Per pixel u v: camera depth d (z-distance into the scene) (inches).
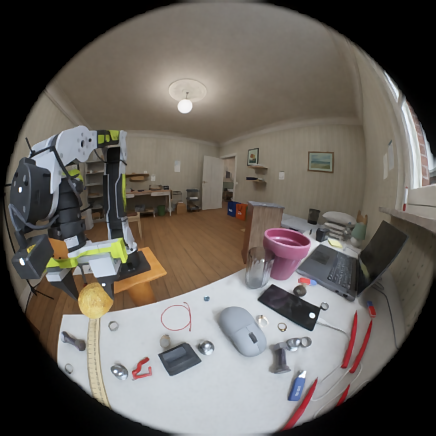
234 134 137.99
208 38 14.30
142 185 133.12
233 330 5.90
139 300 14.37
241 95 60.17
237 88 52.79
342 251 17.21
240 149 145.39
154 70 29.36
